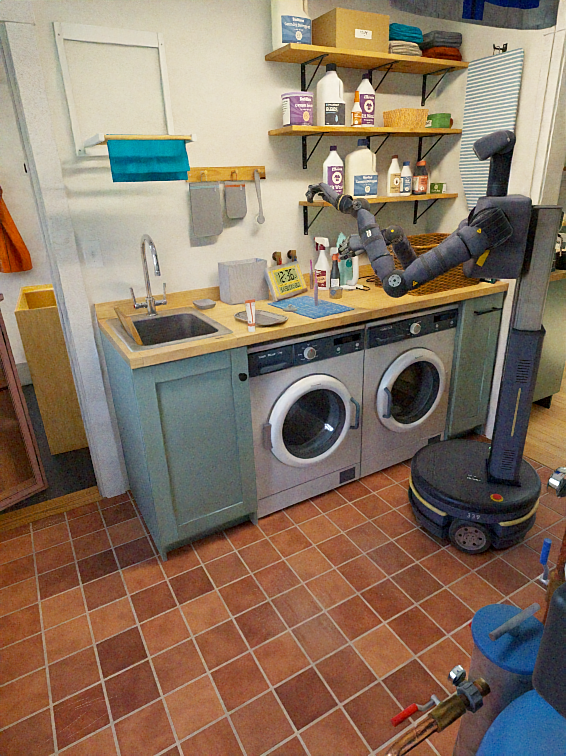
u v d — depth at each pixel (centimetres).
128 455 222.7
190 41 195.8
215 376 182.2
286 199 239.5
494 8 91.7
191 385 178.3
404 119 236.4
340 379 218.1
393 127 230.5
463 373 255.9
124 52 185.7
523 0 94.4
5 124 328.4
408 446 258.4
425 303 223.3
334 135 237.8
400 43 223.0
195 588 185.8
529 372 178.0
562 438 279.2
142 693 148.1
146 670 155.1
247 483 205.9
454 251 151.3
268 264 246.1
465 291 235.5
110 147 169.0
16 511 233.9
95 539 213.7
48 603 181.6
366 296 233.3
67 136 185.3
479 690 88.8
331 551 201.5
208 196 215.7
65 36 173.5
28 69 171.4
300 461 215.7
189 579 190.1
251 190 229.0
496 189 163.2
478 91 233.8
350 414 221.7
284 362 196.2
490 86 227.9
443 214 277.3
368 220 164.3
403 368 229.8
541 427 292.0
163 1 186.7
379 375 229.7
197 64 199.9
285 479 220.9
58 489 250.2
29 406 347.3
